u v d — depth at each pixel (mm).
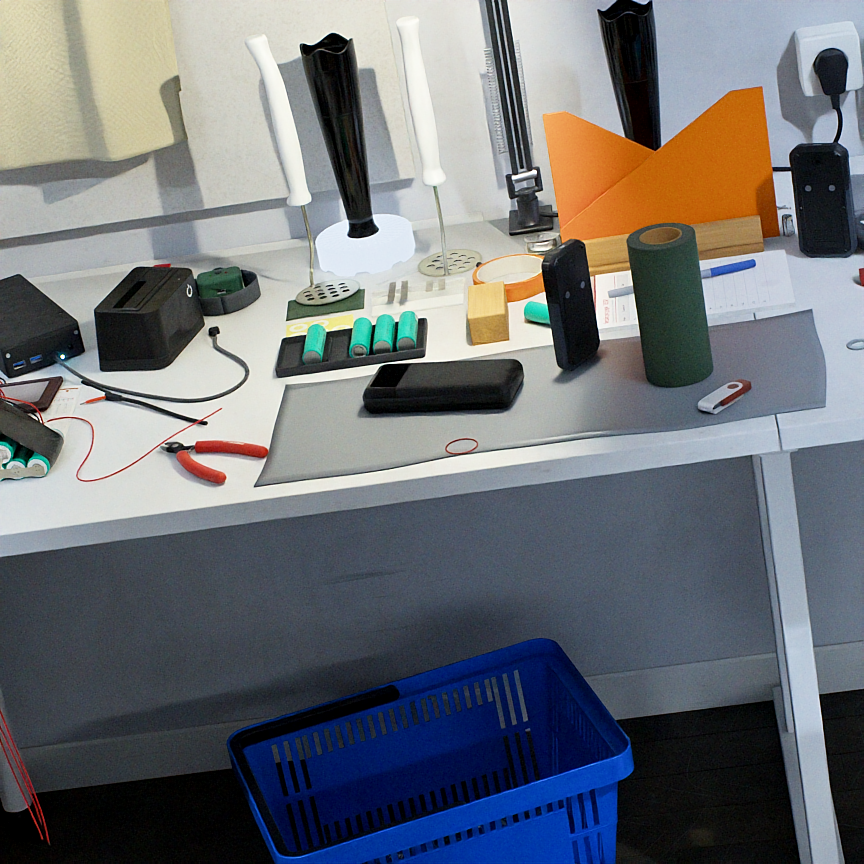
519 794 2861
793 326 2585
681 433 2412
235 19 2931
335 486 2436
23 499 2529
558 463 2411
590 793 3034
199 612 3306
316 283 2921
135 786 3402
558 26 2945
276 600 3294
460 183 3033
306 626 3309
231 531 3251
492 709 3146
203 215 3062
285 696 3358
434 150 2825
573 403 2508
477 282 2788
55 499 2516
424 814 2844
